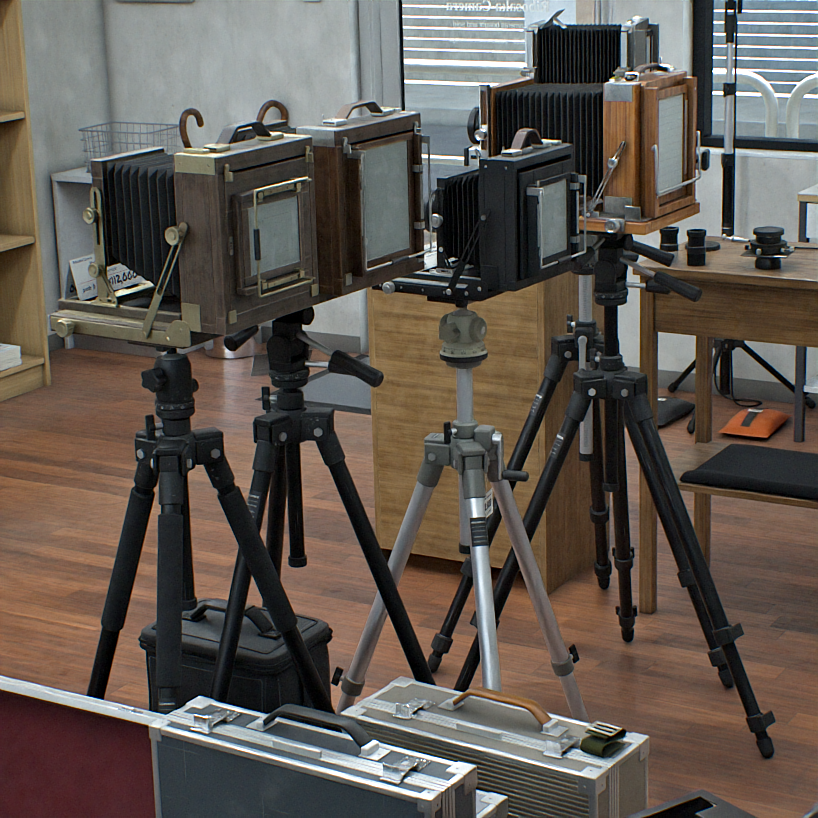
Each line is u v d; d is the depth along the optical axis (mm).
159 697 3017
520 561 3698
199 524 5273
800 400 5801
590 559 4898
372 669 4314
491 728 3105
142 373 3025
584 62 3997
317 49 6781
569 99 3701
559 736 3074
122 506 5435
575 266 3710
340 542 5106
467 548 3592
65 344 7178
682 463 4607
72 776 3044
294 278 2932
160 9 7060
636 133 3631
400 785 2615
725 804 2488
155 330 2914
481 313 4604
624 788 3018
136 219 2939
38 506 5455
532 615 4590
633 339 6460
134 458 5862
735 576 4796
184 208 2830
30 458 5891
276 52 6865
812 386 5782
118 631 3272
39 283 6587
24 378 6596
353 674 3739
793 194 6076
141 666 4365
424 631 4514
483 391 4653
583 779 2941
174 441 3059
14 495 5555
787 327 4247
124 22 7150
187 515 3119
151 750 2981
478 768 3050
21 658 4428
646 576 4555
